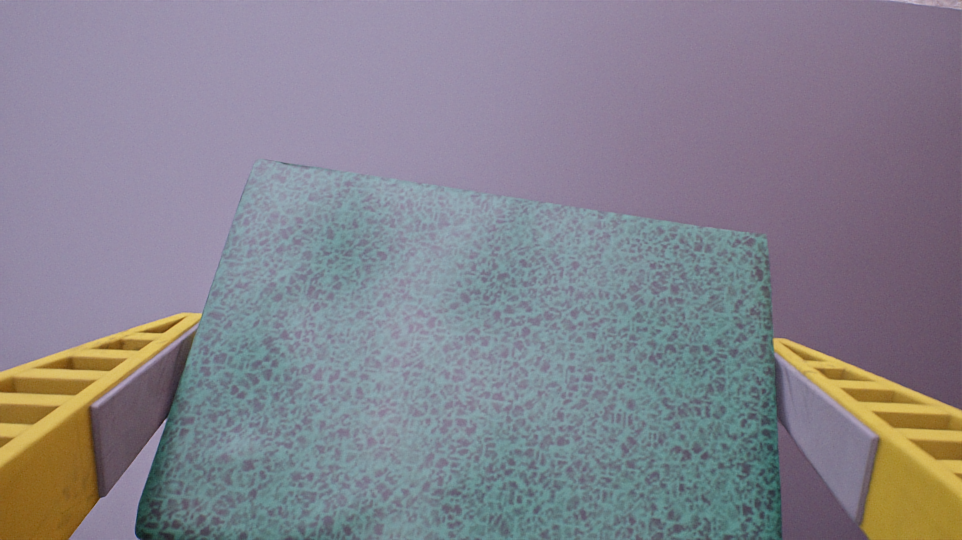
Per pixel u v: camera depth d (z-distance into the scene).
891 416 0.108
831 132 0.313
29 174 0.239
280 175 0.138
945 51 0.357
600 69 0.311
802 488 0.224
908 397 0.115
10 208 0.232
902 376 0.252
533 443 0.119
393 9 0.310
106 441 0.100
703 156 0.293
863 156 0.308
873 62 0.343
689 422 0.122
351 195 0.137
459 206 0.138
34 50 0.267
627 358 0.127
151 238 0.234
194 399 0.118
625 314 0.130
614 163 0.283
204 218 0.241
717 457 0.120
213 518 0.111
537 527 0.113
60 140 0.248
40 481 0.087
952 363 0.258
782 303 0.260
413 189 0.139
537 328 0.128
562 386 0.124
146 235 0.234
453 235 0.135
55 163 0.243
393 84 0.287
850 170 0.302
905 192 0.300
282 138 0.264
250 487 0.113
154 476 0.113
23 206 0.233
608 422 0.121
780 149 0.302
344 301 0.128
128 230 0.234
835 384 0.118
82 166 0.244
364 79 0.286
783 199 0.287
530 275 0.132
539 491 0.116
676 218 0.274
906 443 0.097
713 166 0.291
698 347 0.129
